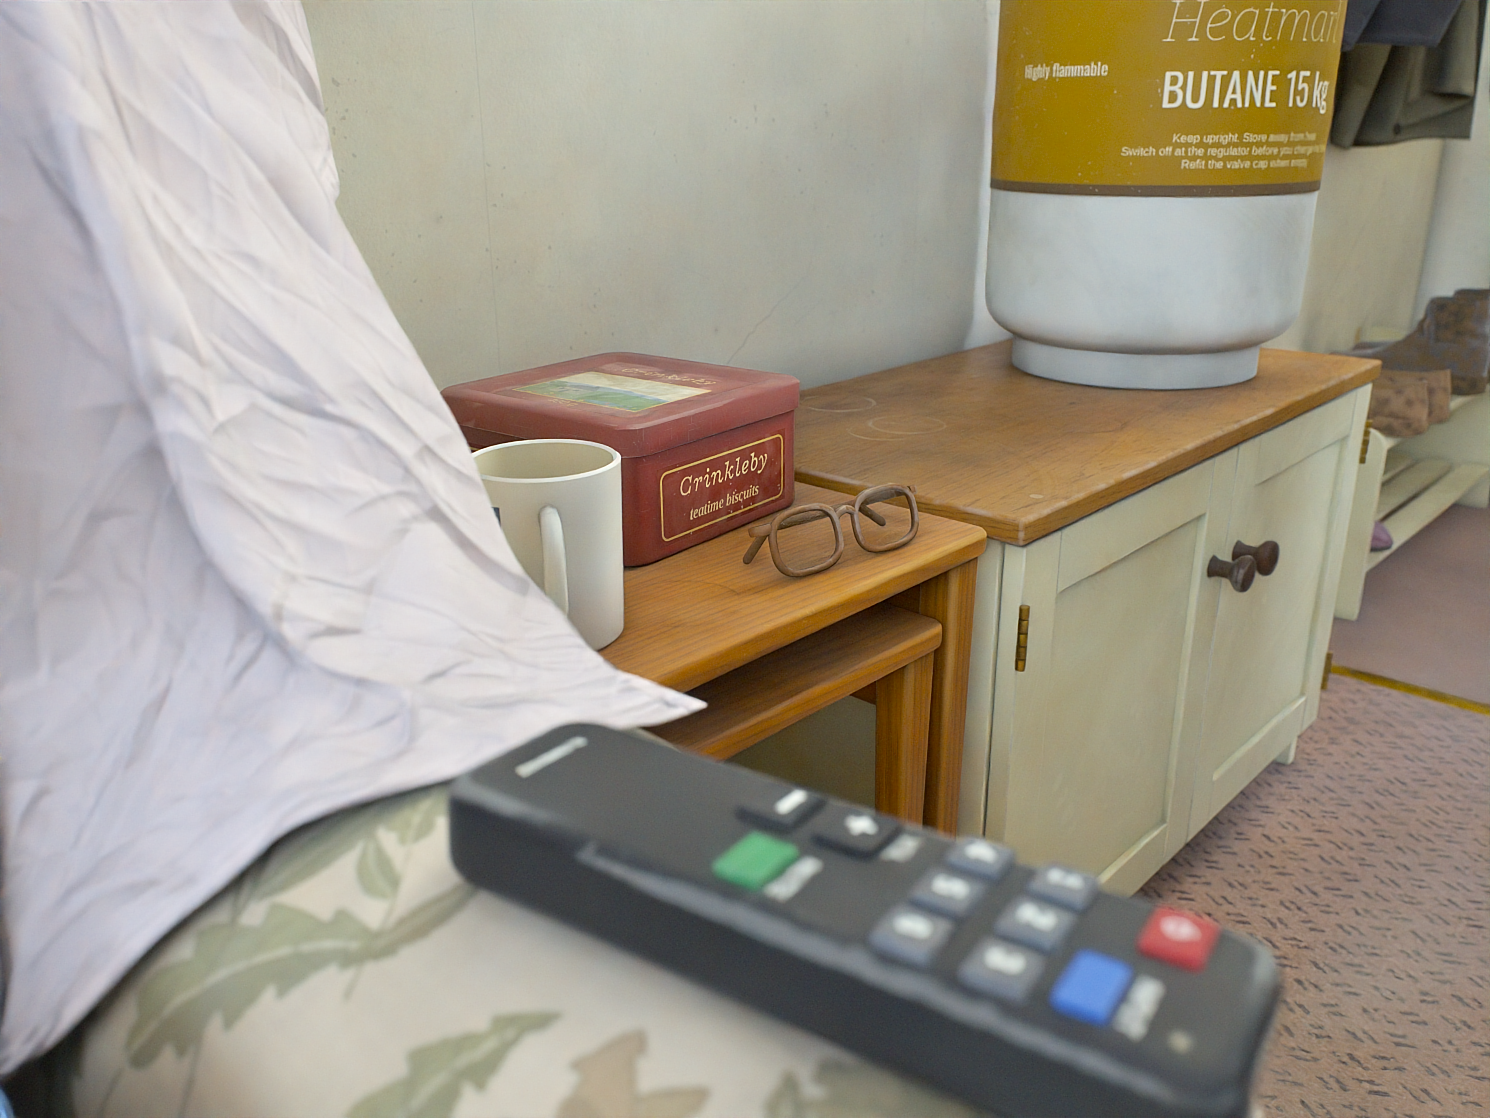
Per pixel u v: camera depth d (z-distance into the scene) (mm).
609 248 1021
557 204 972
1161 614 1062
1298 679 1411
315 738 327
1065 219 1155
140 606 339
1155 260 1127
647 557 740
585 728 303
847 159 1218
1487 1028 1069
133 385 343
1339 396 1271
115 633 336
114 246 333
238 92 415
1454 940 1182
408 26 846
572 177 977
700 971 241
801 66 1140
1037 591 864
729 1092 225
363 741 331
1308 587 1359
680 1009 244
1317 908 1231
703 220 1093
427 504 397
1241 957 221
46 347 342
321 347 380
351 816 317
